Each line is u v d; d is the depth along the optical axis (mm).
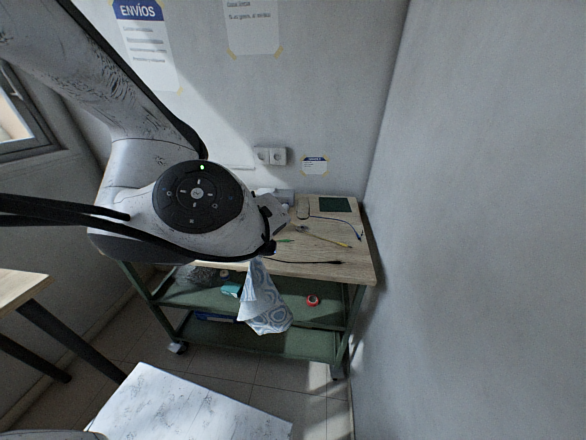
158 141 215
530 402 220
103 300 1325
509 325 250
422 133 514
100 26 838
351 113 893
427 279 436
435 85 472
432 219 437
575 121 202
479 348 291
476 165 326
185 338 1100
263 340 1125
